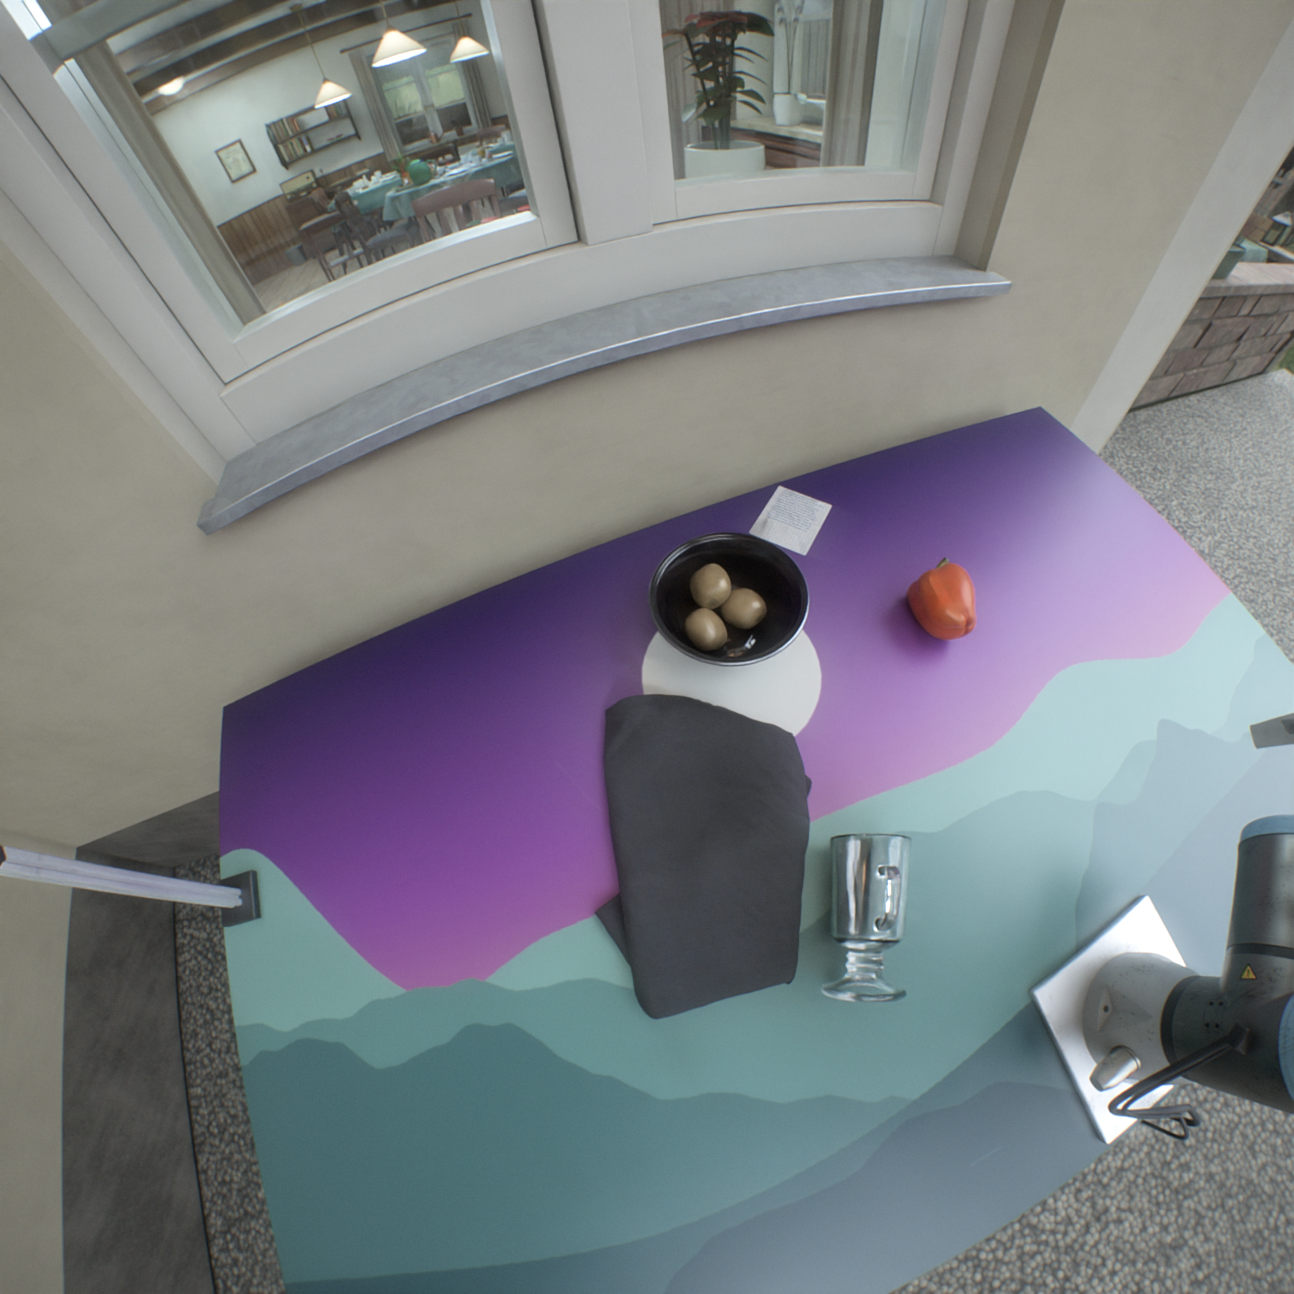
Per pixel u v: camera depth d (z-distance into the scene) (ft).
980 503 2.109
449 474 1.891
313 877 1.559
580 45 0.947
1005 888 1.307
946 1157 0.928
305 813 1.691
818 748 1.638
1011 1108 0.962
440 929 1.449
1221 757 1.342
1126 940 1.107
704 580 1.785
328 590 2.098
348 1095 1.158
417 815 1.658
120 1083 2.255
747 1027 1.225
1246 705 1.415
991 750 1.543
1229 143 1.294
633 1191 0.993
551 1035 1.260
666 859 1.469
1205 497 4.887
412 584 2.295
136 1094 2.319
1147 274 2.002
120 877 1.034
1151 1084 0.685
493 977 1.362
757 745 1.591
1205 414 5.839
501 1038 1.260
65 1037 2.063
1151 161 1.368
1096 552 1.900
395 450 1.701
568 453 2.036
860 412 2.401
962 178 1.569
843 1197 0.919
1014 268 1.818
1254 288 4.017
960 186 1.602
